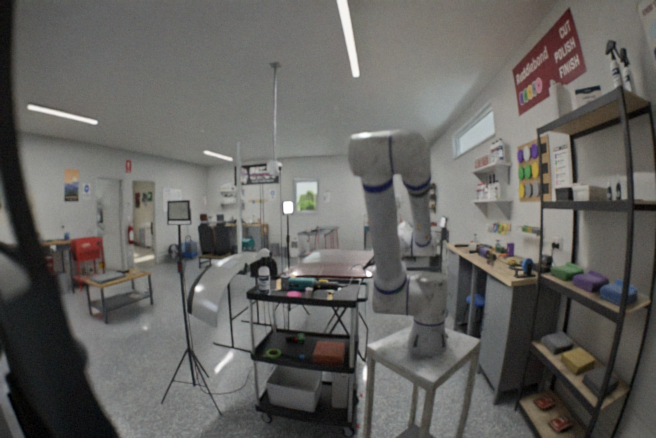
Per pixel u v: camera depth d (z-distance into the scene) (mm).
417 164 773
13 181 144
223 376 2276
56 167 3618
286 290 1809
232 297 4621
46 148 3310
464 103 3661
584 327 1082
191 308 2443
